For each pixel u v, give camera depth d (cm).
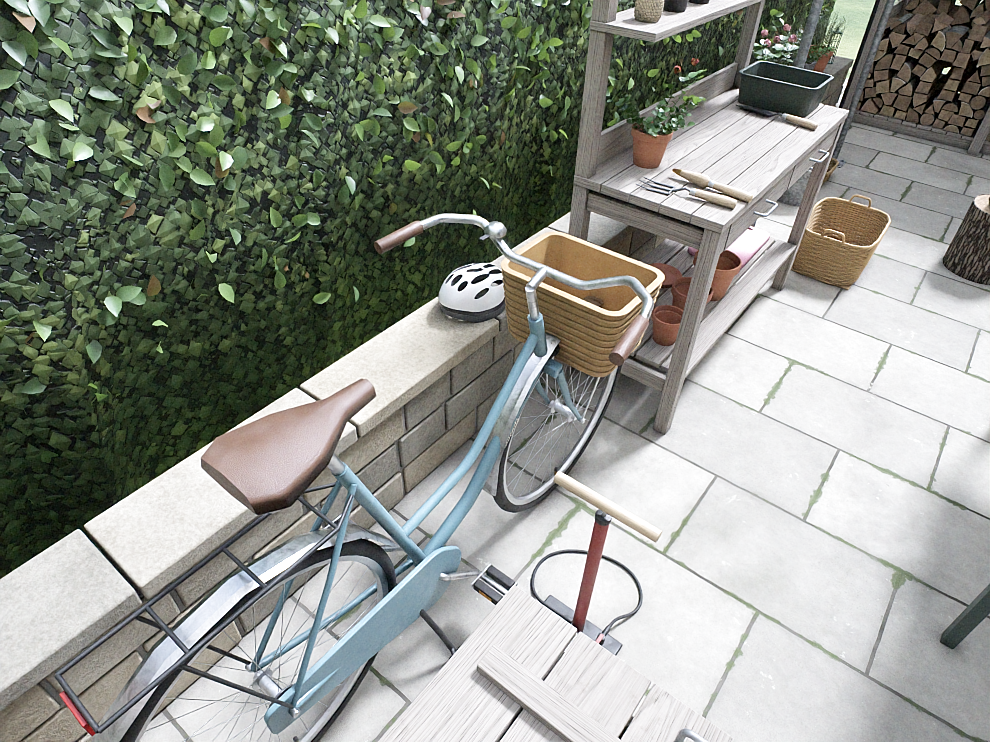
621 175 202.6
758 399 250.2
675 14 182.5
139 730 98.8
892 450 230.9
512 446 228.5
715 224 180.5
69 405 160.2
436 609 180.4
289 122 182.5
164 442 197.5
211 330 190.5
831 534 202.5
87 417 163.6
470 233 275.5
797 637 176.1
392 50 204.8
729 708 161.4
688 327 204.2
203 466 97.1
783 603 184.0
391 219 233.9
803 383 258.1
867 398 252.1
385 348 195.7
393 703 160.7
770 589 187.3
